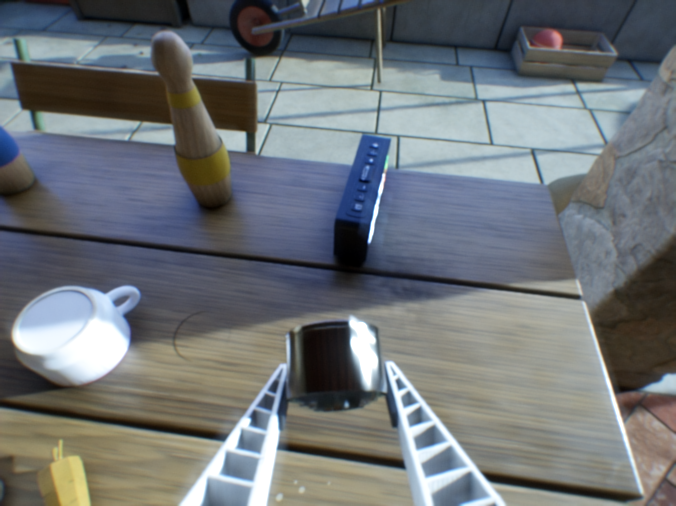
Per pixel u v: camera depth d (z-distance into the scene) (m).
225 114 0.645
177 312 0.447
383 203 0.565
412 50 2.542
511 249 0.516
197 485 0.095
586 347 0.430
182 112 0.440
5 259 0.489
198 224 0.532
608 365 1.075
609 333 0.946
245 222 0.537
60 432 0.366
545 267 0.498
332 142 1.910
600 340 0.979
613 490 0.346
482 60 2.475
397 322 0.445
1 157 0.515
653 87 0.785
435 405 0.388
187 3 2.754
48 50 2.441
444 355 0.421
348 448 0.362
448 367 0.413
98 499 0.333
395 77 2.318
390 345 0.427
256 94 0.630
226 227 0.530
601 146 1.933
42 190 0.568
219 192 0.531
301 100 2.140
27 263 0.486
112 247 0.505
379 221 0.543
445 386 0.400
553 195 1.280
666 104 0.746
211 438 0.385
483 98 2.194
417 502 0.097
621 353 1.015
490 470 0.353
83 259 0.492
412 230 0.533
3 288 0.463
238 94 0.630
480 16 2.423
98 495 0.335
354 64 2.409
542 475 0.351
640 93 2.259
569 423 0.380
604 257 0.872
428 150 1.885
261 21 2.291
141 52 2.439
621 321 0.913
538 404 0.391
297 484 0.343
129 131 1.931
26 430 0.366
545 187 0.594
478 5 2.378
